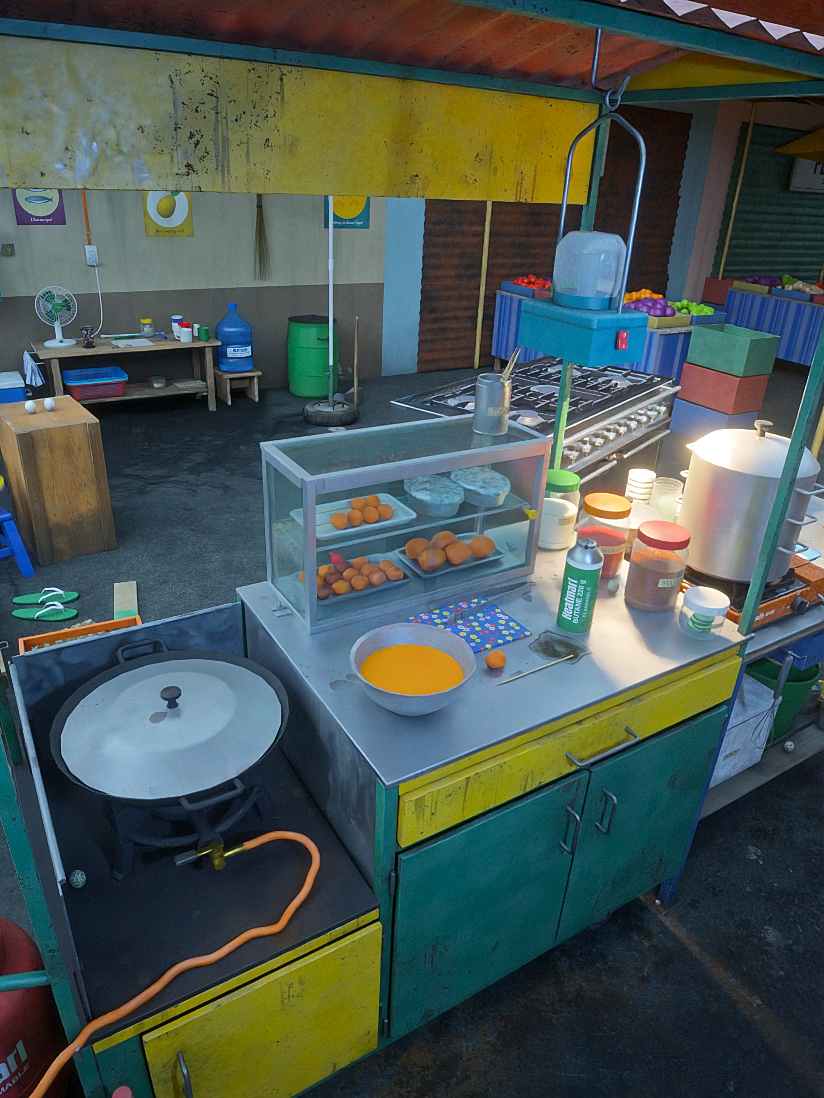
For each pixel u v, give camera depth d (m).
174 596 3.148
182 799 1.069
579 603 1.411
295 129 1.219
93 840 1.270
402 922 1.222
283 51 1.154
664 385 3.159
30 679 1.343
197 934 1.124
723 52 0.857
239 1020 1.104
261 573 3.361
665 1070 1.541
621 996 1.683
